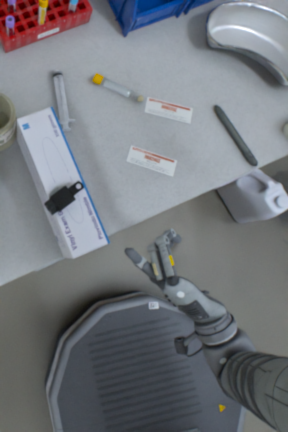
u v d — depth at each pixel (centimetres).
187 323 130.7
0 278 71.7
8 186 75.3
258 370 46.9
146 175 77.7
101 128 79.1
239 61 84.5
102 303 138.1
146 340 128.5
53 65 81.2
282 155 80.6
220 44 79.0
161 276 63.7
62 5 79.2
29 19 78.0
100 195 76.2
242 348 62.3
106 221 75.2
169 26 85.0
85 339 127.4
